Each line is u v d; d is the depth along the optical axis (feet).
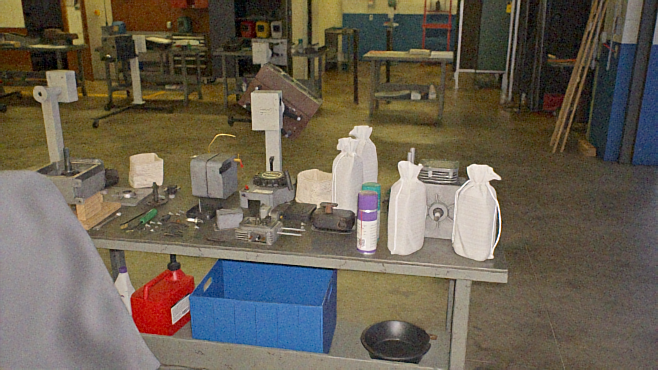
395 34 48.638
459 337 6.481
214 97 32.092
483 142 22.500
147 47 28.981
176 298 8.226
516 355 9.192
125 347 4.394
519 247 13.134
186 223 7.048
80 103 30.181
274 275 8.481
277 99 11.590
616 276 11.794
